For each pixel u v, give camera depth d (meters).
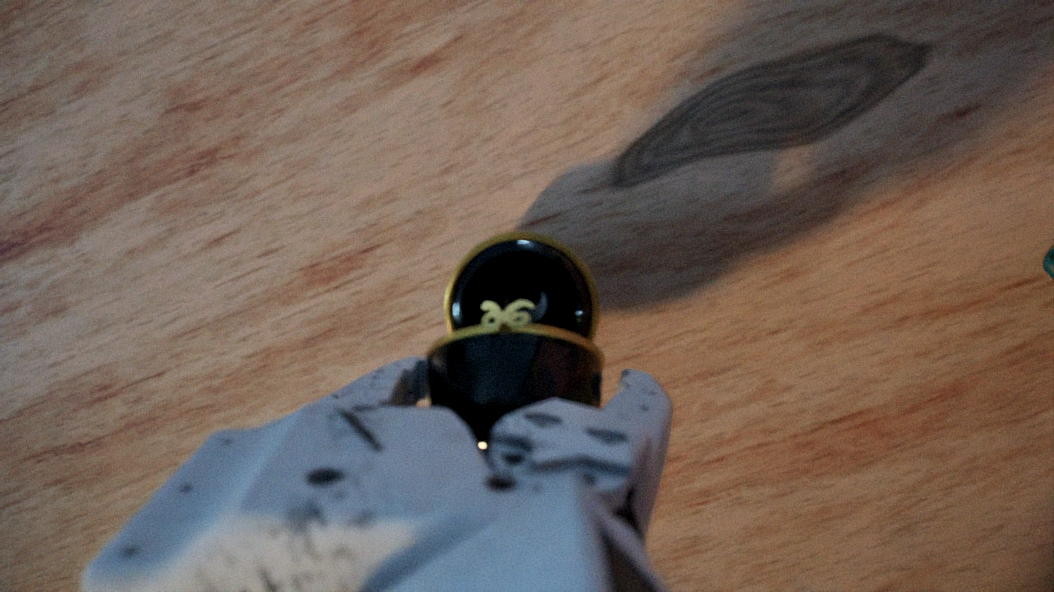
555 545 0.052
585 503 0.056
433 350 0.153
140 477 0.229
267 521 0.067
